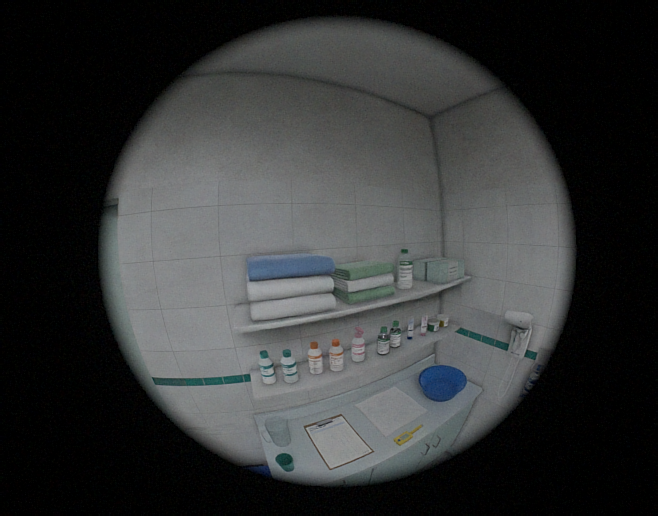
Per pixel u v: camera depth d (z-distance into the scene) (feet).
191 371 2.190
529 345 2.212
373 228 3.318
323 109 2.824
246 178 2.460
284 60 2.122
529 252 2.367
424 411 2.762
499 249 2.910
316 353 2.581
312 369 2.585
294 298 2.118
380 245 3.395
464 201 3.511
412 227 3.688
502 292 2.855
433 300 4.098
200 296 2.285
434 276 3.173
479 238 3.288
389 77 2.617
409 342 3.319
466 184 3.406
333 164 2.963
